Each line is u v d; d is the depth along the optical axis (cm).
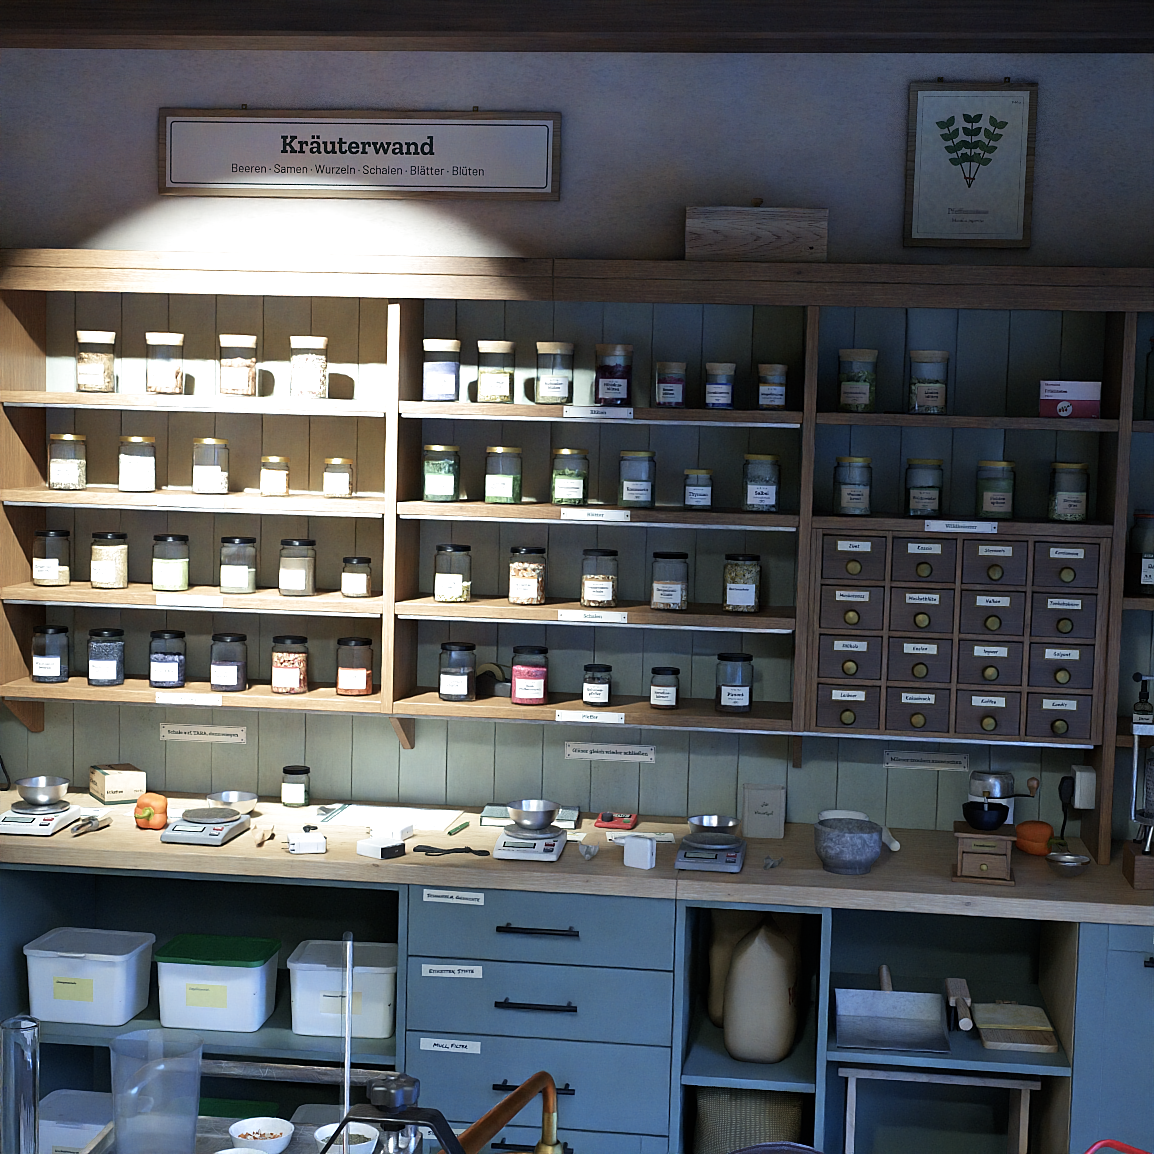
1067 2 365.7
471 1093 401.4
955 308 404.8
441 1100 402.3
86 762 467.0
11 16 390.1
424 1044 401.7
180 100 452.4
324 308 450.9
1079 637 411.1
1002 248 433.0
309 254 419.6
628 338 443.1
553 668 451.5
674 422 417.1
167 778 464.9
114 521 461.2
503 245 446.2
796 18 371.9
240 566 434.9
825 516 414.8
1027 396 433.6
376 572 454.6
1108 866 412.7
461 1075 401.3
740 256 415.7
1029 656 413.0
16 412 443.6
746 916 428.4
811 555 417.1
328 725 459.1
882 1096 450.1
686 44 382.1
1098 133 428.5
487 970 398.8
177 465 458.2
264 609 431.4
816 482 440.7
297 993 414.2
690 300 411.0
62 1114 425.4
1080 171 429.6
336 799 460.4
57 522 462.9
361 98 447.3
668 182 440.5
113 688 439.1
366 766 458.8
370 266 418.1
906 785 443.9
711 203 439.8
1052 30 366.5
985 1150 448.3
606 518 420.2
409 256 417.0
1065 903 381.6
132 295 456.1
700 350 441.4
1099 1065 385.4
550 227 444.5
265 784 462.1
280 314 452.3
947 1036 400.1
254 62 449.6
